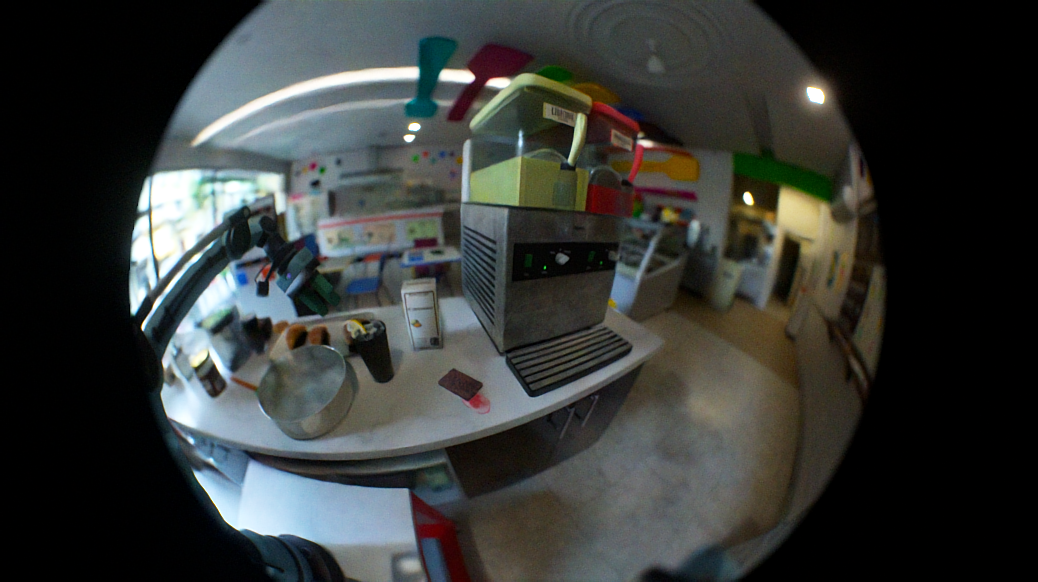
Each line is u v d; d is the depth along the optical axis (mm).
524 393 479
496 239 497
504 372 543
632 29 750
